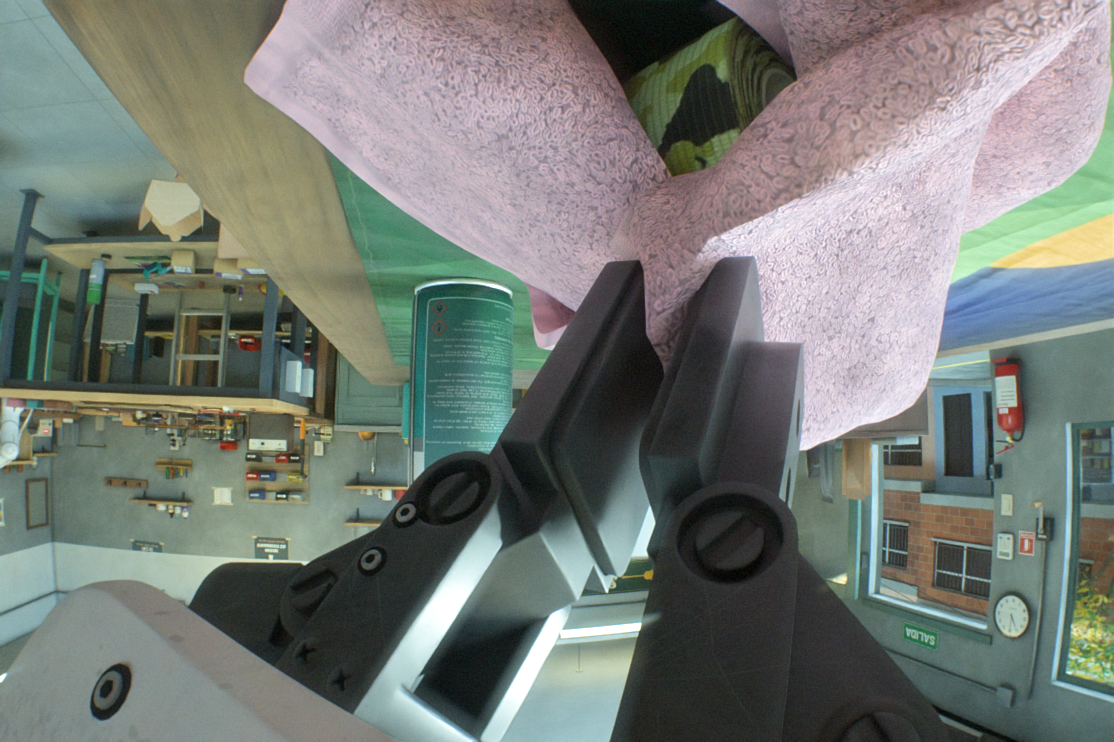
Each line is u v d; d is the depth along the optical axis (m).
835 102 0.056
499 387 0.314
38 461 3.549
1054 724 1.976
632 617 4.929
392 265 0.285
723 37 0.090
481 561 0.056
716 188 0.067
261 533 4.208
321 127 0.128
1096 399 2.040
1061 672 2.060
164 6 0.090
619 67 0.126
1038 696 2.118
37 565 3.401
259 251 0.256
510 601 0.065
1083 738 1.789
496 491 0.058
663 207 0.080
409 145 0.116
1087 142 0.077
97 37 0.093
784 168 0.062
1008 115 0.080
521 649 0.067
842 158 0.058
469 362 0.304
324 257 0.272
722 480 0.058
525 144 0.088
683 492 0.055
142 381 4.053
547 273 0.124
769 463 0.057
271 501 4.244
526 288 0.335
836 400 0.110
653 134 0.100
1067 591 2.129
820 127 0.058
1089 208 0.168
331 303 0.370
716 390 0.057
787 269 0.088
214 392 1.807
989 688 2.425
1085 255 0.219
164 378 4.110
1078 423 2.179
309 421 3.905
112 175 1.659
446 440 0.298
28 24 0.834
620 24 0.110
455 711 0.062
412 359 0.317
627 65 0.125
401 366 0.710
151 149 1.536
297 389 2.012
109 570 3.800
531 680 0.067
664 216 0.079
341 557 0.065
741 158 0.064
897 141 0.054
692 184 0.079
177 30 0.098
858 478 1.854
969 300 0.328
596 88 0.085
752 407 0.064
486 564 0.057
